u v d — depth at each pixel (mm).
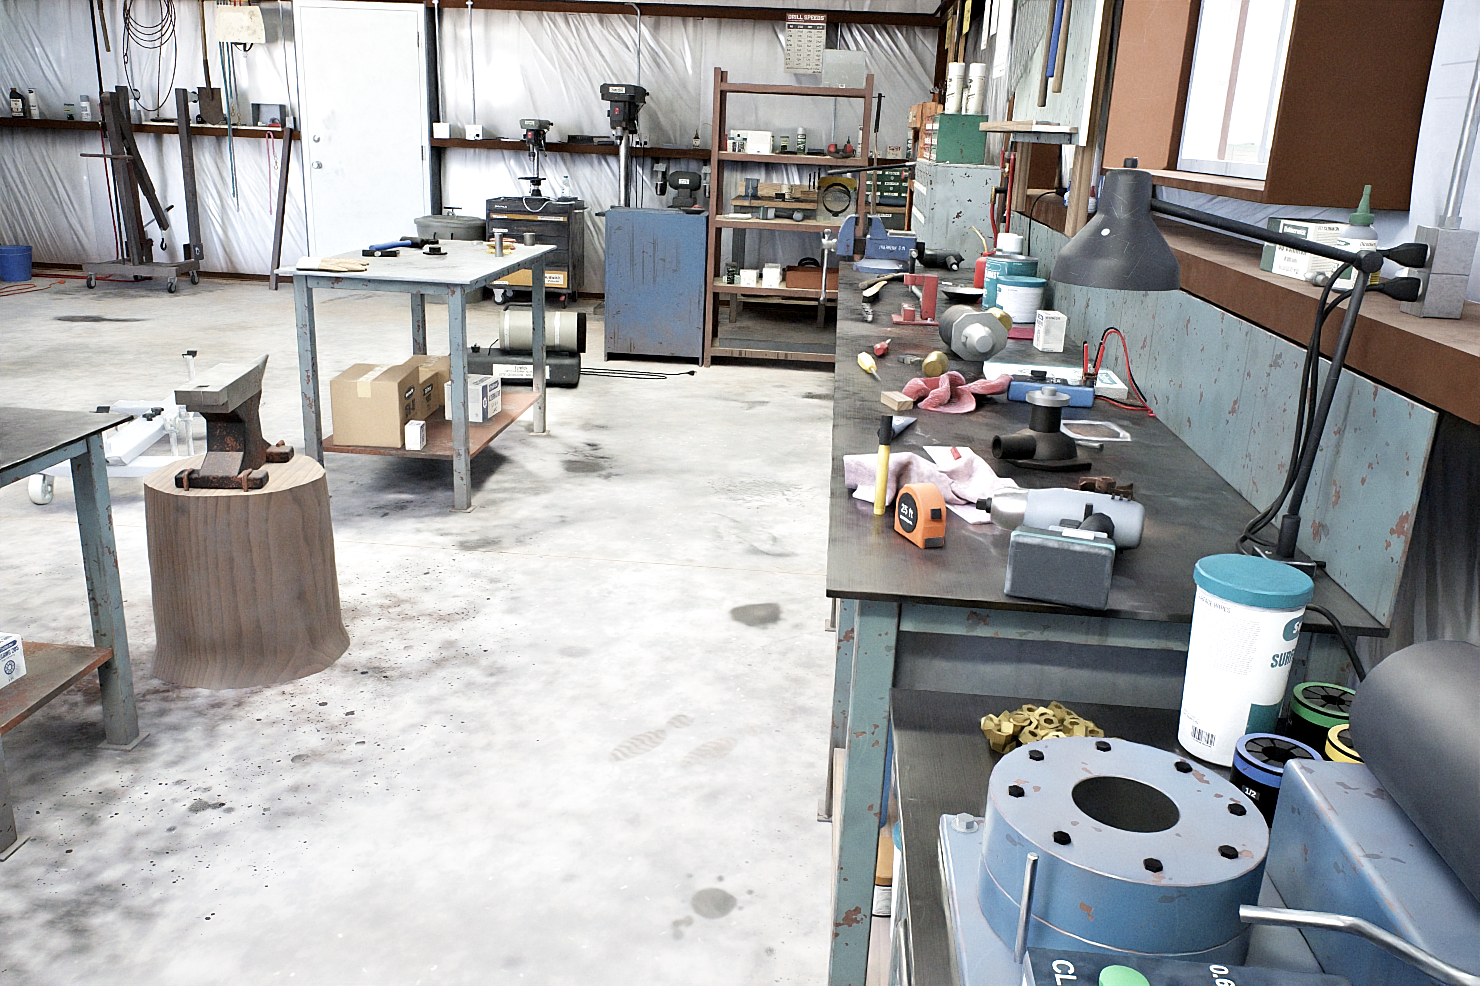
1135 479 1871
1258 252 2271
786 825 2489
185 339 7277
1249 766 1108
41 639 3186
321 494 3034
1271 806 1101
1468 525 1559
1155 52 2884
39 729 2734
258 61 9310
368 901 2191
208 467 2904
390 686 3013
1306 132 1782
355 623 3372
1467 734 791
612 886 2266
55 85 9509
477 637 3317
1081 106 2986
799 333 8469
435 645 3256
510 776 2627
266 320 8040
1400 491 1313
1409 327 1368
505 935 2117
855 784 1476
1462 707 814
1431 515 1641
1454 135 1666
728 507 4543
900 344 2969
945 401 2290
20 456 2206
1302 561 1472
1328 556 1487
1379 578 1349
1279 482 1662
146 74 9413
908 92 8973
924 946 925
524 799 2541
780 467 5109
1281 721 1316
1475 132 1408
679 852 2381
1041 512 1534
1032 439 1909
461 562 3866
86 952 2028
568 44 9082
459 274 4203
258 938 2081
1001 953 894
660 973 2040
